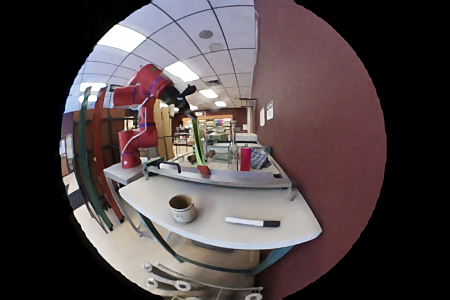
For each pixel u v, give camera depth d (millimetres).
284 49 273
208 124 8956
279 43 287
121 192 246
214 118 8706
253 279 257
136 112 5247
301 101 290
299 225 152
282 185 271
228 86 3837
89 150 524
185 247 492
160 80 275
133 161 580
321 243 73
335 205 99
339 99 99
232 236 165
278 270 147
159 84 278
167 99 318
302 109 294
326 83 126
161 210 227
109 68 702
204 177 336
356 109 53
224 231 180
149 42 775
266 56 608
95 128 472
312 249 88
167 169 392
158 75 269
